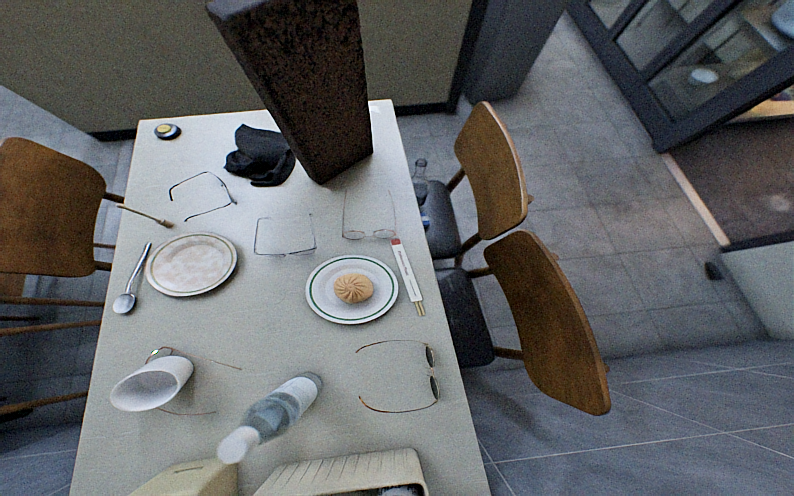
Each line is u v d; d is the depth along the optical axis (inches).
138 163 24.22
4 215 21.53
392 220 22.04
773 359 34.90
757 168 57.88
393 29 43.67
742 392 26.34
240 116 26.11
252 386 17.80
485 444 22.01
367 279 18.83
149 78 47.42
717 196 55.51
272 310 19.54
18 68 43.33
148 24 39.21
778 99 57.47
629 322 46.78
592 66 69.23
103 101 50.96
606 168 58.12
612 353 45.04
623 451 19.08
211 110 55.80
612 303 47.95
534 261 19.61
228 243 20.69
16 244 21.47
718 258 50.79
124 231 21.84
